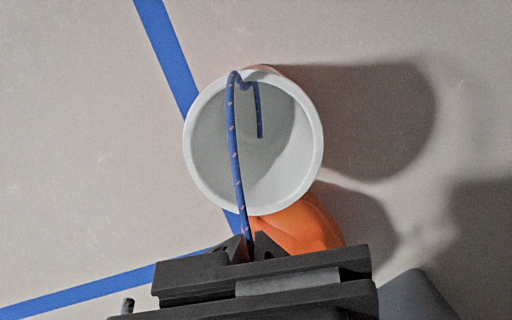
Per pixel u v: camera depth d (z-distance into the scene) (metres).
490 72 0.322
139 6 0.308
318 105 0.338
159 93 0.339
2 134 0.363
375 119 0.342
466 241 0.399
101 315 0.469
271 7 0.305
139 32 0.317
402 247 0.405
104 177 0.380
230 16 0.309
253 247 0.229
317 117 0.253
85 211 0.399
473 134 0.346
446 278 0.422
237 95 0.331
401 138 0.350
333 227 0.357
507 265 0.411
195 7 0.307
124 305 0.193
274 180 0.305
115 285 0.445
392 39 0.312
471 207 0.380
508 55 0.316
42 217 0.405
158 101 0.342
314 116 0.253
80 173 0.379
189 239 0.410
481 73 0.322
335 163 0.363
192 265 0.191
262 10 0.306
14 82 0.341
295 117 0.319
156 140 0.359
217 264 0.187
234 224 0.399
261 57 0.322
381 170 0.365
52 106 0.349
